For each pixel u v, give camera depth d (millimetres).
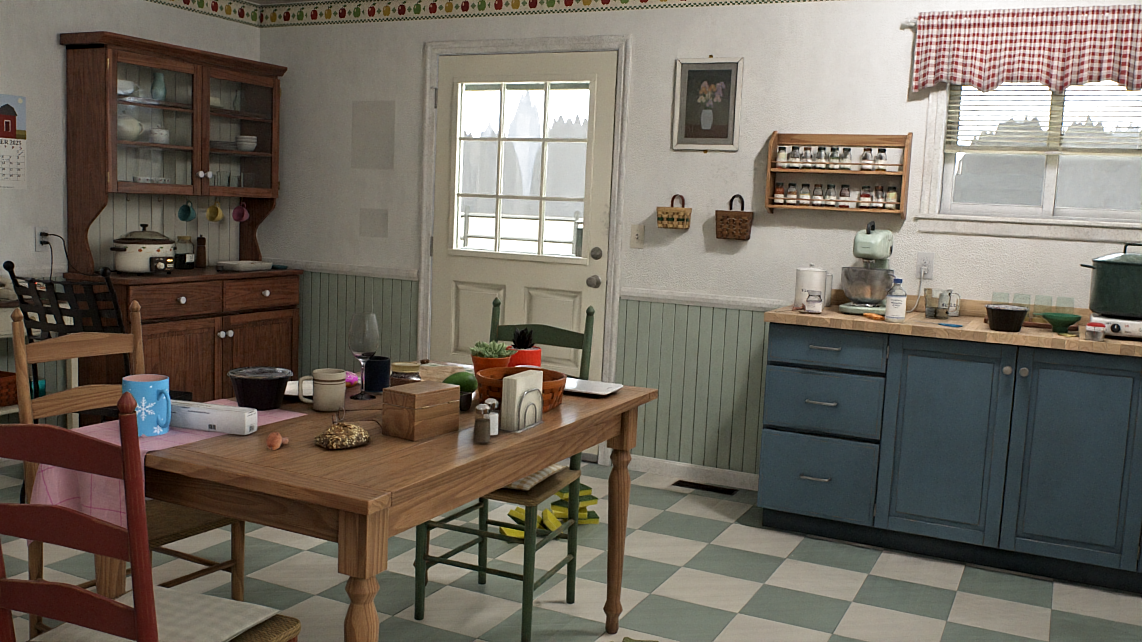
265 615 1977
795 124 4542
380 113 5538
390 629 3045
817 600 3426
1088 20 3921
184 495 2122
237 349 5322
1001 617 3342
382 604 3229
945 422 3789
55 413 2606
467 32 5254
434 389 2321
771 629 3170
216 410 2255
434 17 5335
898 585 3598
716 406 4816
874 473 3919
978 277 4253
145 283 4732
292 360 5707
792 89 4535
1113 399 3531
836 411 3963
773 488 4102
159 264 4863
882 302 4241
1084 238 4053
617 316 4996
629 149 4907
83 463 1613
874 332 3877
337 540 1946
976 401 3734
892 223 4390
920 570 3762
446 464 2083
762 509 4455
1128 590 3625
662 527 4142
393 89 5488
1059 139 4144
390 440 2265
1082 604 3487
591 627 3126
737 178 4681
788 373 4036
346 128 5649
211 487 2085
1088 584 3682
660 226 4765
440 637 3005
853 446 3945
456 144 5327
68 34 4683
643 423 4992
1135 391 3502
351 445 2168
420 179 5457
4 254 4581
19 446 1659
